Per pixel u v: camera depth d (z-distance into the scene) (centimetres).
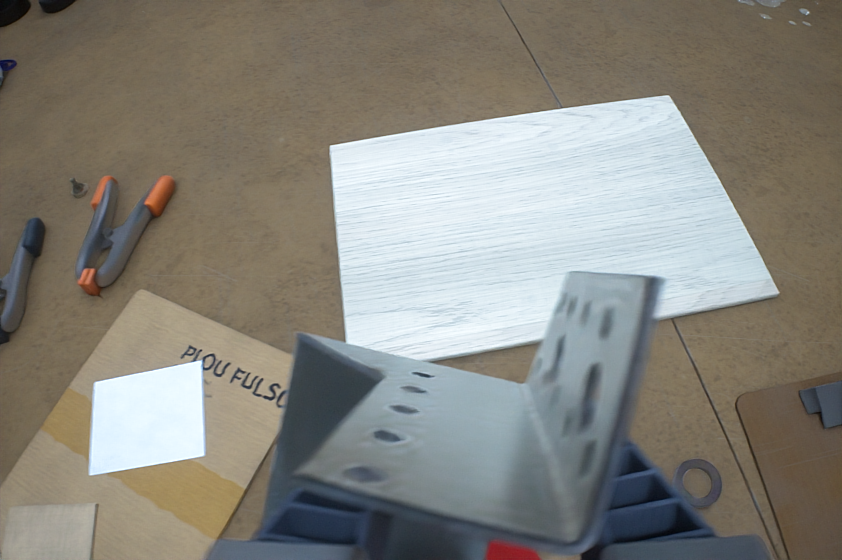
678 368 49.9
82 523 46.1
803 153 61.7
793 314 51.4
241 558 9.4
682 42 73.6
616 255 55.7
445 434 11.1
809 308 51.5
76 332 57.7
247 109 73.5
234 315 57.0
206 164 68.8
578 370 10.3
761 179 60.2
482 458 10.2
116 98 78.3
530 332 52.3
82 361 55.7
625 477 11.4
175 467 48.8
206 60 80.5
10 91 83.3
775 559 40.5
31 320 59.1
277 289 58.2
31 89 82.7
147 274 60.8
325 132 69.6
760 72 69.5
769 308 52.0
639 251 55.7
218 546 9.7
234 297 58.2
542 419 13.0
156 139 72.3
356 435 10.0
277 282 58.6
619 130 64.6
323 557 9.4
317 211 63.1
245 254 60.9
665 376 49.6
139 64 82.1
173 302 58.5
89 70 83.2
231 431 50.2
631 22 76.7
